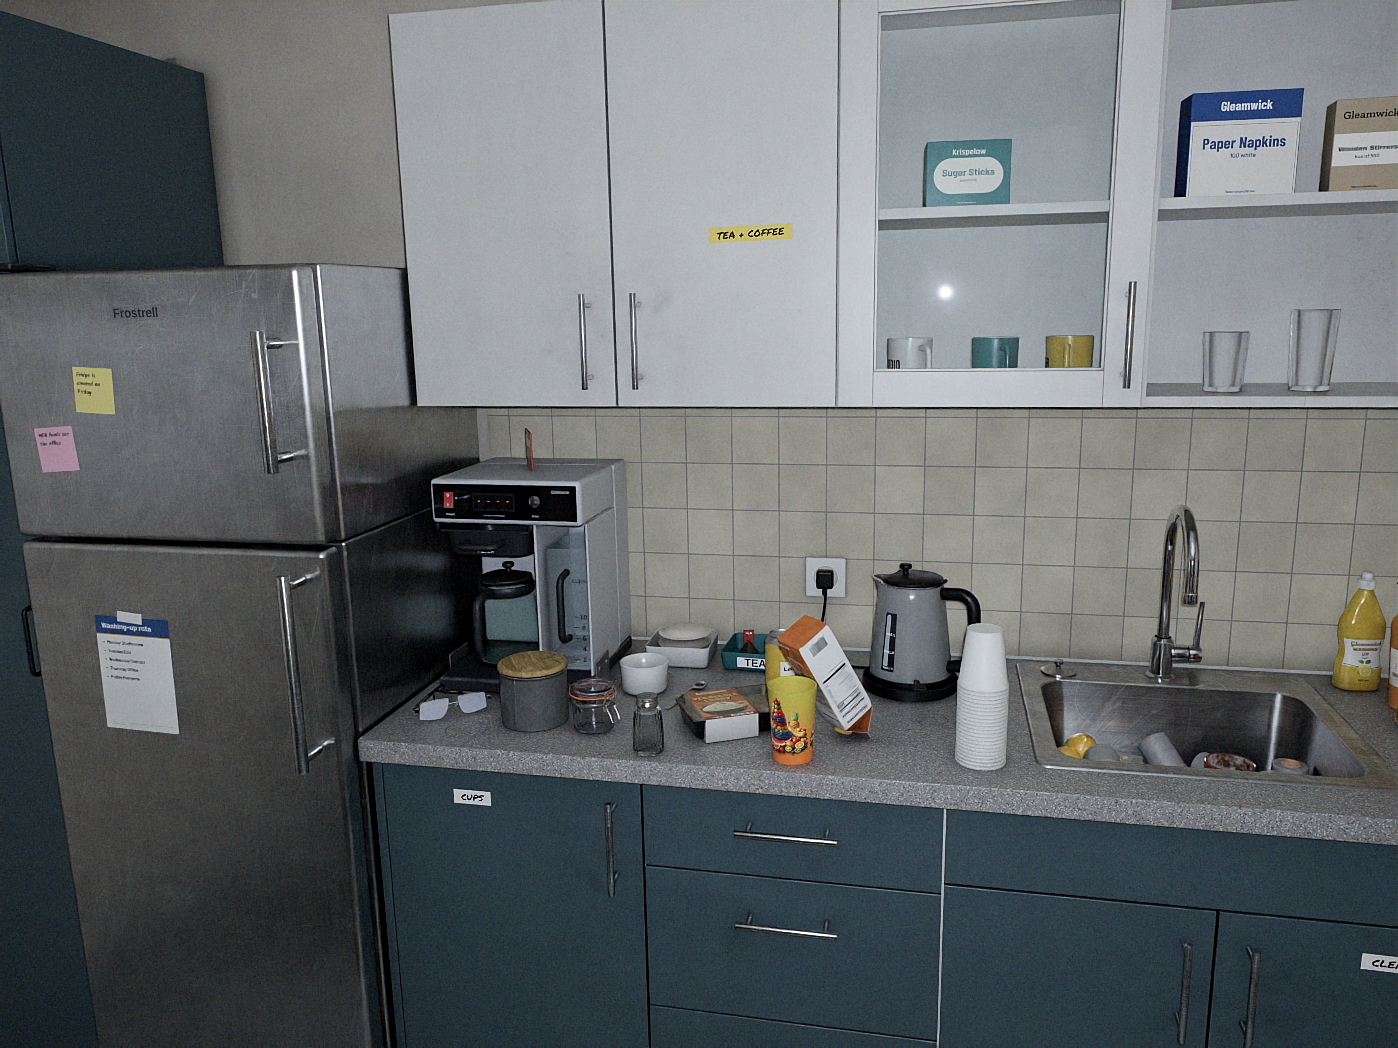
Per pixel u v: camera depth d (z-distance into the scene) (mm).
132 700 1874
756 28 1742
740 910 1783
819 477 2200
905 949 1732
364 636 1862
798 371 1841
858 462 2176
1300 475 1999
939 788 1623
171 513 1778
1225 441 2016
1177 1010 1652
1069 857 1640
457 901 1904
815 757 1727
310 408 1687
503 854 1863
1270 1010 1620
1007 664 2150
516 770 1779
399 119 1905
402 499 1982
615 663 2163
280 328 1664
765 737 1811
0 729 2057
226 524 1758
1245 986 1621
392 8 2204
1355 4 1823
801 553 2241
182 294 1690
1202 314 1973
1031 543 2133
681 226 1834
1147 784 1608
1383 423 1951
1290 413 1981
